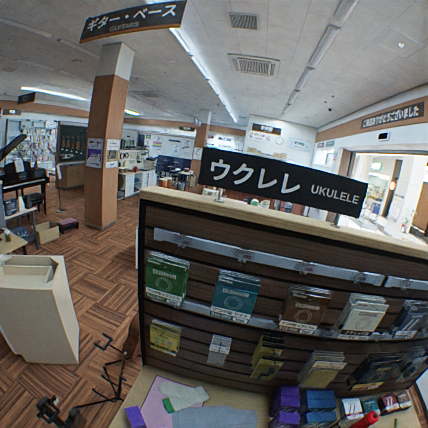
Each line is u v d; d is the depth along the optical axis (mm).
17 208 2348
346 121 5181
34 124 7847
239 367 766
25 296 1017
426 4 532
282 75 3774
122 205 5655
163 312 750
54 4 1317
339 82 3258
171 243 660
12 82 4103
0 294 917
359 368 551
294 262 587
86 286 2361
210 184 615
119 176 5890
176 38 2727
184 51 3231
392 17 1018
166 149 10407
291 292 500
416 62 1495
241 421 658
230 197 7330
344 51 2152
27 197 2465
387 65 1973
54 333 1184
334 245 570
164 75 4919
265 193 592
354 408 629
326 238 574
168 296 547
